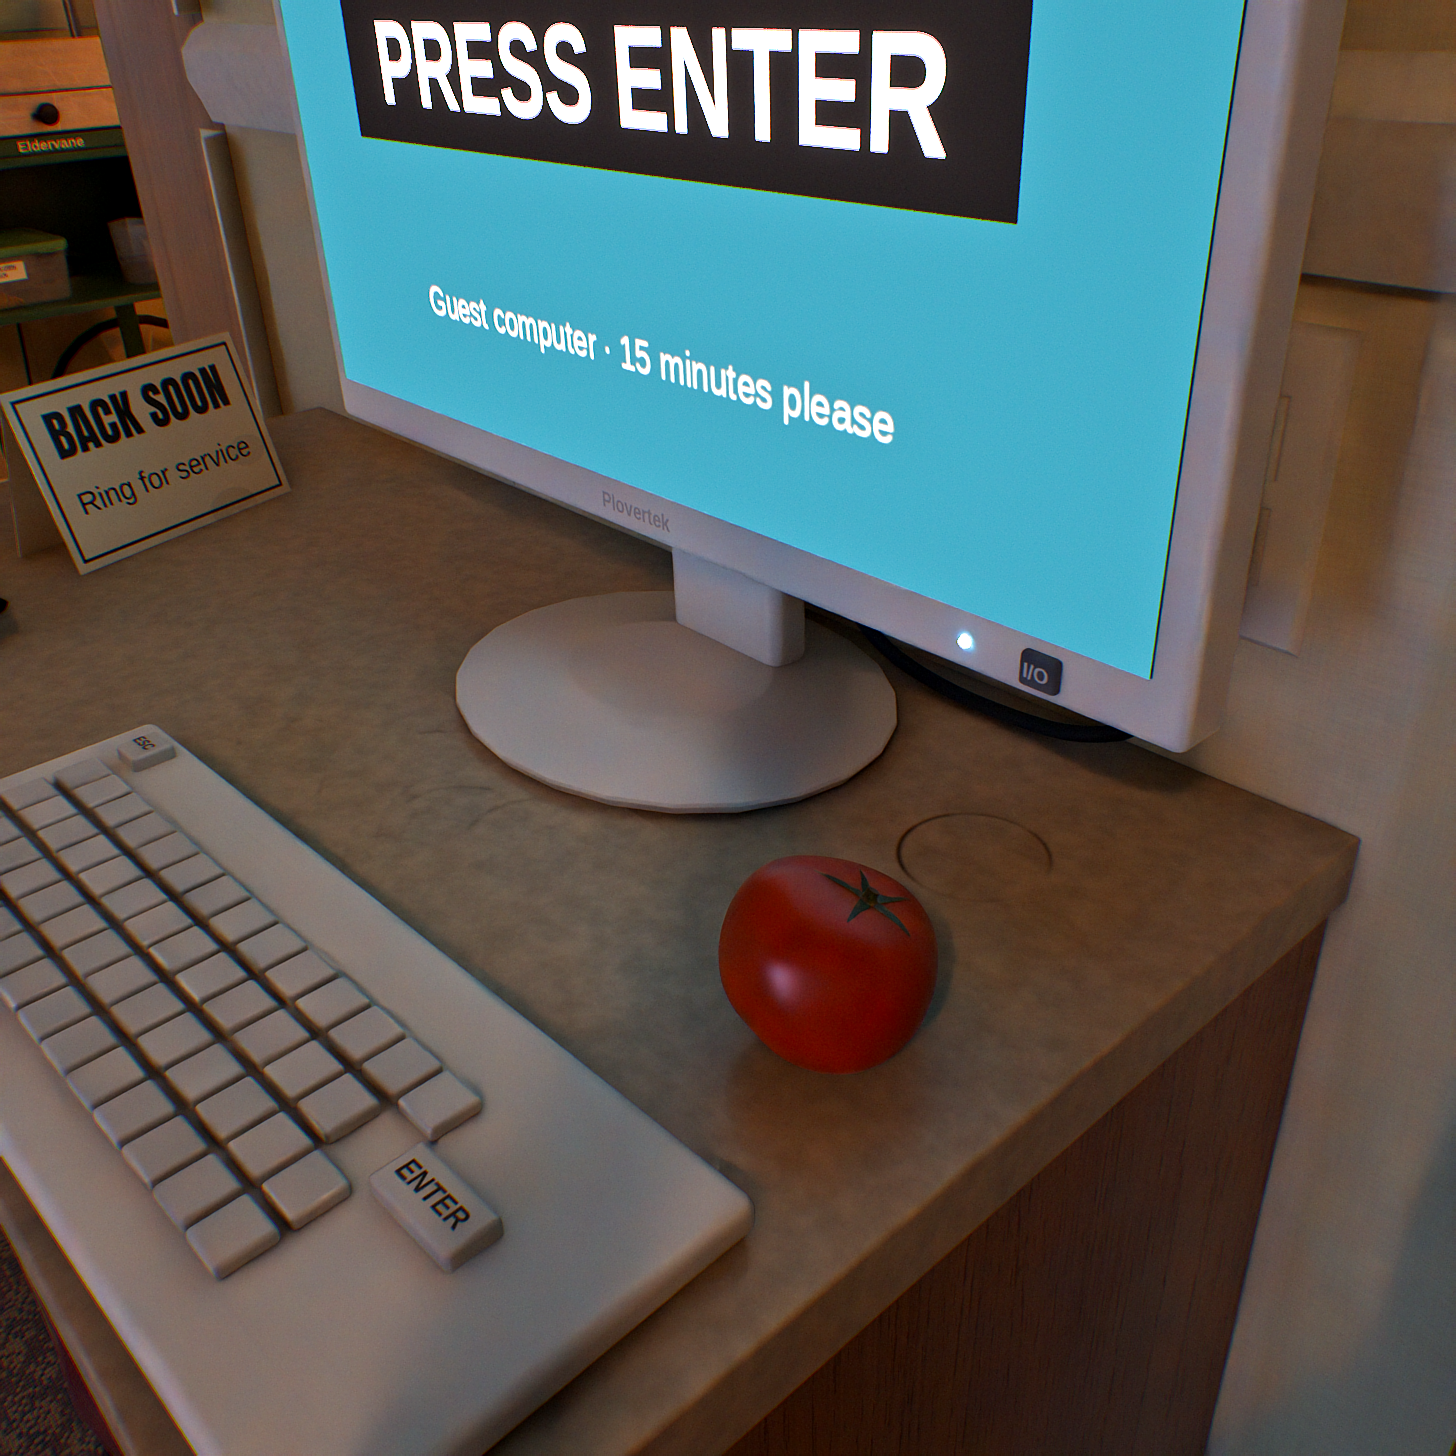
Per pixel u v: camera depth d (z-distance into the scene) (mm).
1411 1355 559
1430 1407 562
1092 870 478
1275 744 504
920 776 536
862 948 366
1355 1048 526
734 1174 365
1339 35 309
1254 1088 523
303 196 919
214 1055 384
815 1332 337
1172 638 376
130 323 2826
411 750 567
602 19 458
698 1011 421
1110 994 422
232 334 1093
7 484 880
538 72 493
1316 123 315
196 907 446
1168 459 356
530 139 511
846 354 429
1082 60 335
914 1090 389
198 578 734
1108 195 342
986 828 503
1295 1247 586
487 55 512
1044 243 361
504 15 496
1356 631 464
